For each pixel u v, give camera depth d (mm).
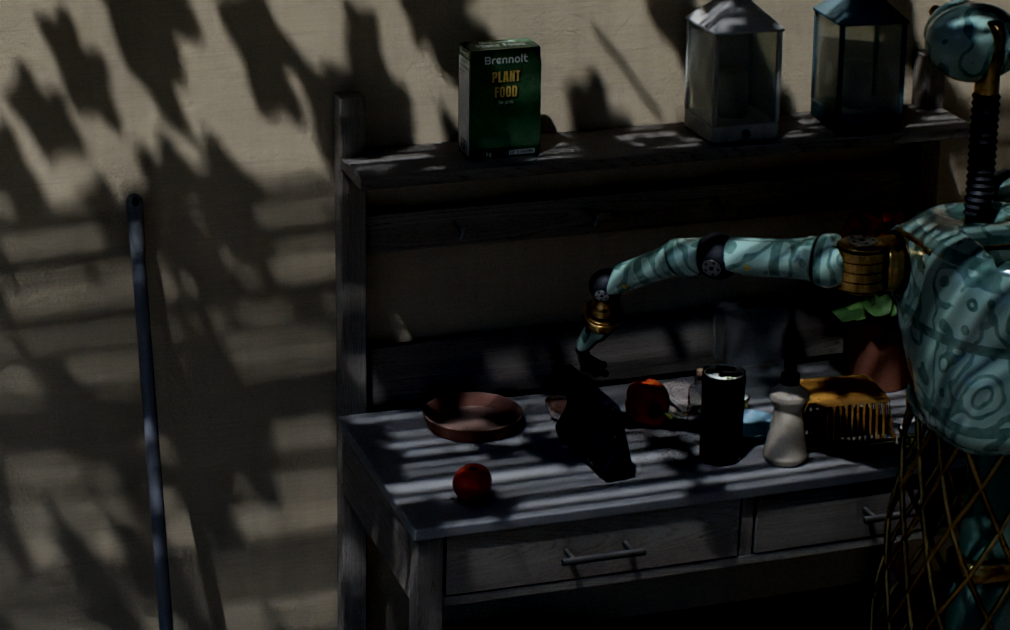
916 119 4039
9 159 3852
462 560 3672
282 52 3885
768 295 4208
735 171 4116
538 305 4122
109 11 3806
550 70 3987
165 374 4025
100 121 3862
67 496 4062
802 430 3772
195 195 3934
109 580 4129
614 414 3717
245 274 3996
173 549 4134
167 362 4019
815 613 4450
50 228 3903
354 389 4048
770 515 3761
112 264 3944
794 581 4417
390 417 4041
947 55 3368
